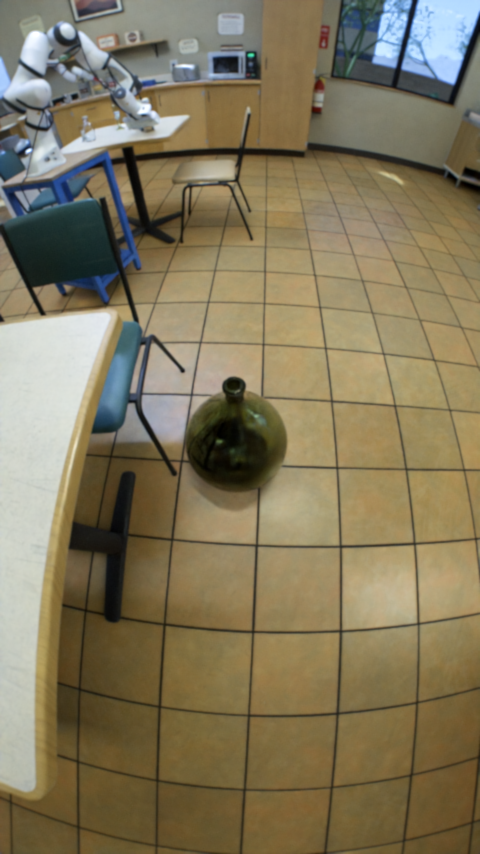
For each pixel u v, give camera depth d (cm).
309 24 140.8
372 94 221.3
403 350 140.7
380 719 73.4
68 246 66.5
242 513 106.5
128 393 78.1
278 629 89.1
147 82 193.8
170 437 119.1
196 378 131.4
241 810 59.2
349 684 79.9
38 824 49.1
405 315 152.5
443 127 236.8
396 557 98.8
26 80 60.6
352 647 85.6
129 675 80.6
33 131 76.0
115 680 79.5
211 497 108.9
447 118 225.0
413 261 179.1
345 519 105.4
